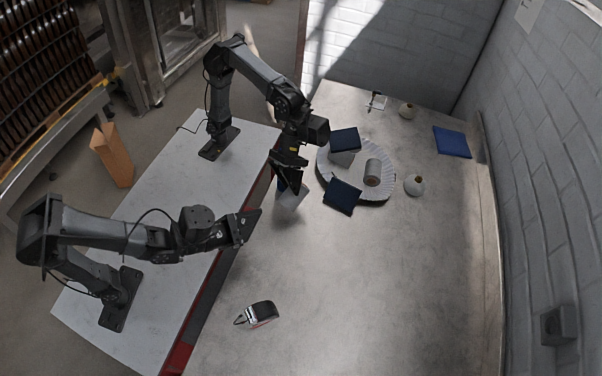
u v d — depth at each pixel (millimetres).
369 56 1552
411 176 966
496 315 641
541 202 638
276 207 885
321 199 917
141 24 1893
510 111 920
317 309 700
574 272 446
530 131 765
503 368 532
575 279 436
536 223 637
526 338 517
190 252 597
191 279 755
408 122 1202
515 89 905
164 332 654
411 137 1141
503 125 958
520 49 895
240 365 597
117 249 486
